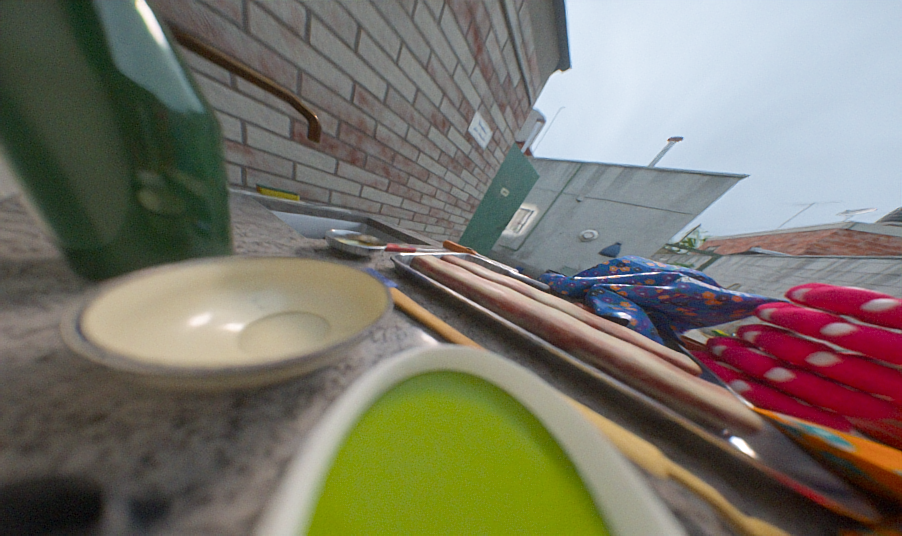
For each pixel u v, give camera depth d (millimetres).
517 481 60
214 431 69
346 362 112
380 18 551
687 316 276
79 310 57
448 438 66
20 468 52
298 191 680
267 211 384
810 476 112
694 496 97
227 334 99
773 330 210
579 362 143
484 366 95
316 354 67
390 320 162
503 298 198
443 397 80
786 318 192
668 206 2986
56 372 72
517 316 190
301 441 74
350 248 248
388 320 162
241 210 338
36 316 87
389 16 561
